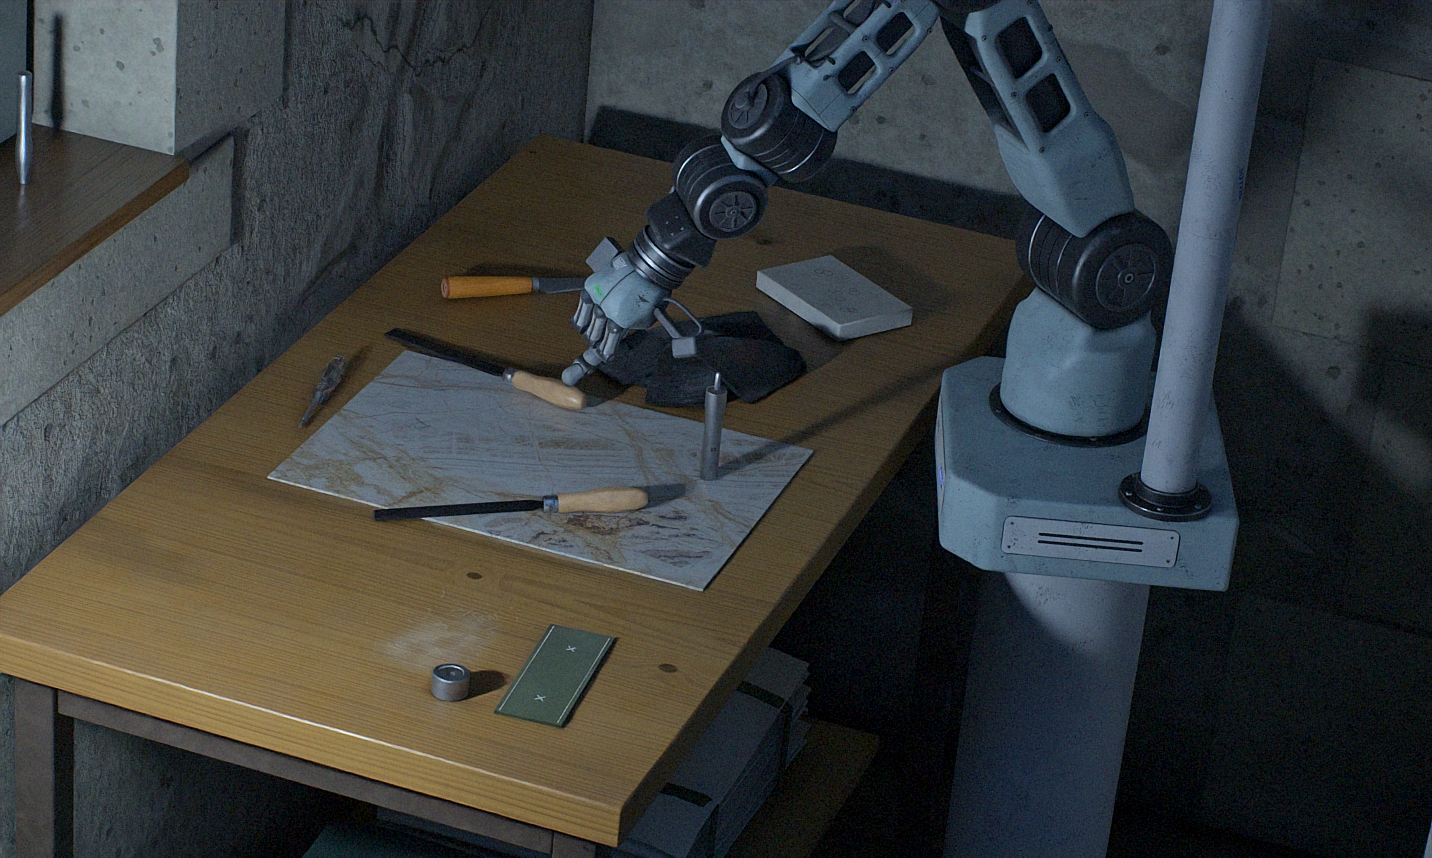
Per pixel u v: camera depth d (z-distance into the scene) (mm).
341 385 3626
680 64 4415
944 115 4319
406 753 3037
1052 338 3491
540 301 3842
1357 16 4089
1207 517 3390
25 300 3172
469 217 4021
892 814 4554
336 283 3854
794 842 4119
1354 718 4448
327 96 3714
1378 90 4112
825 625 4667
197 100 3415
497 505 3409
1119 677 3635
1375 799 4484
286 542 3332
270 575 3275
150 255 3392
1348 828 4514
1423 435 4264
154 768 3692
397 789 3101
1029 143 3344
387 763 3049
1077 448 3491
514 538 3371
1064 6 4209
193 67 3389
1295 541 4383
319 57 3671
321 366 3660
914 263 4013
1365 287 4215
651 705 3132
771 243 4028
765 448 3578
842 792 4222
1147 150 4246
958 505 3422
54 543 3351
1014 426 3518
